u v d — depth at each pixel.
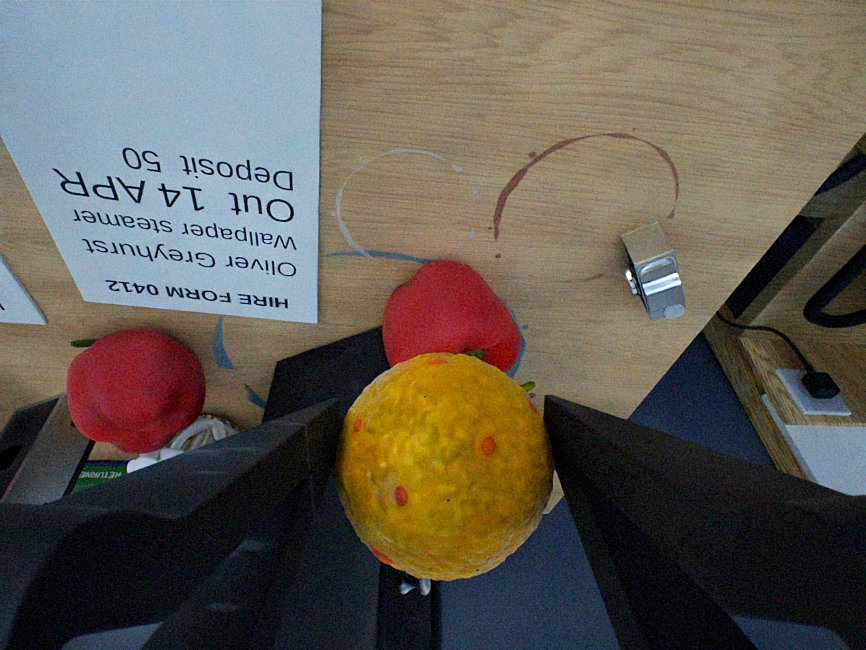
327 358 0.346
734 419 0.809
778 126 0.241
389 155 0.246
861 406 0.768
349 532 0.251
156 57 0.205
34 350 0.353
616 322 0.352
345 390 0.318
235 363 0.373
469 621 0.561
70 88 0.213
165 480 0.063
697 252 0.303
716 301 0.339
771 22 0.205
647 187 0.266
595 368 0.396
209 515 0.057
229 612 0.071
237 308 0.323
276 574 0.076
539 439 0.089
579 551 0.631
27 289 0.307
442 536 0.080
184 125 0.227
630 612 0.070
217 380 0.390
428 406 0.084
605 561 0.078
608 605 0.078
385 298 0.325
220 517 0.060
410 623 0.277
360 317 0.338
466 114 0.231
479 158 0.249
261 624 0.071
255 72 0.211
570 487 0.093
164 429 0.313
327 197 0.263
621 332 0.361
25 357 0.359
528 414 0.090
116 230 0.271
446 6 0.197
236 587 0.074
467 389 0.087
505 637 0.555
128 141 0.232
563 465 0.097
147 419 0.296
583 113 0.233
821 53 0.216
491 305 0.260
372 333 0.341
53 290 0.308
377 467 0.082
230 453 0.073
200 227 0.272
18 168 0.241
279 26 0.198
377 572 0.232
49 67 0.206
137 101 0.218
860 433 0.745
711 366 0.885
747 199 0.274
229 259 0.290
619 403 0.439
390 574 0.274
